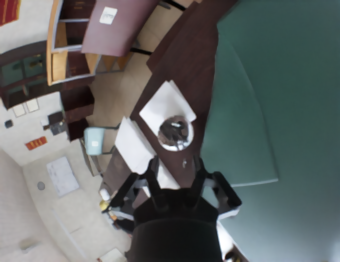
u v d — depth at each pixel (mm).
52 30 527
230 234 342
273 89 180
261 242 265
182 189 142
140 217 108
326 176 130
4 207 840
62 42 765
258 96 202
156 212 114
